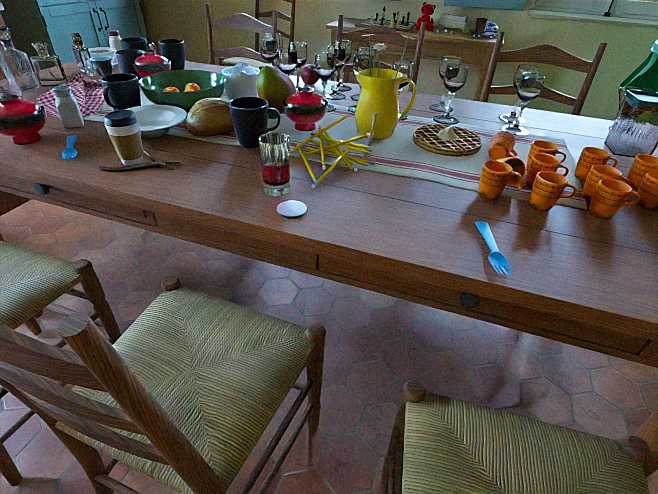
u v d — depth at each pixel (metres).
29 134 0.894
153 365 0.803
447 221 0.718
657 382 1.342
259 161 0.885
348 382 1.299
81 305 1.521
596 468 0.678
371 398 1.256
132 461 0.665
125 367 0.340
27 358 0.348
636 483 0.660
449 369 1.354
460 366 1.366
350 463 1.094
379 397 1.260
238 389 0.767
